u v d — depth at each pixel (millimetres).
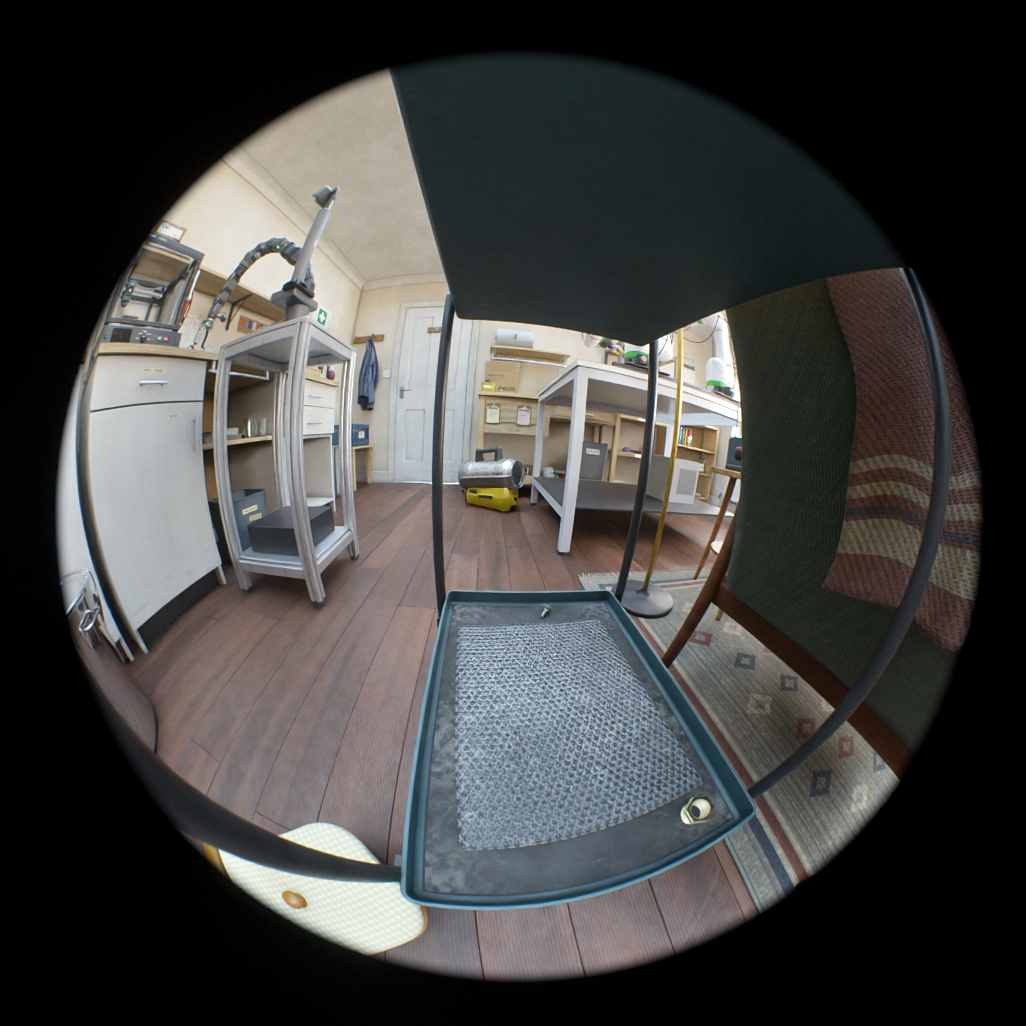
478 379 2540
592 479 2478
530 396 2076
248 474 996
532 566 1145
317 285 1296
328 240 1045
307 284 501
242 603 566
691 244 129
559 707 327
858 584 102
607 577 1072
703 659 582
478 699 333
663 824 128
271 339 428
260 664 397
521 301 332
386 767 295
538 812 170
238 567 584
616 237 156
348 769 263
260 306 766
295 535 610
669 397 1108
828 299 84
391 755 322
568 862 104
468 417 2635
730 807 114
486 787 200
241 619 502
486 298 324
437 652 398
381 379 2407
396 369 2389
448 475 2801
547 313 368
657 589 939
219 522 689
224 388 433
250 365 533
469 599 574
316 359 750
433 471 452
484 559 1175
